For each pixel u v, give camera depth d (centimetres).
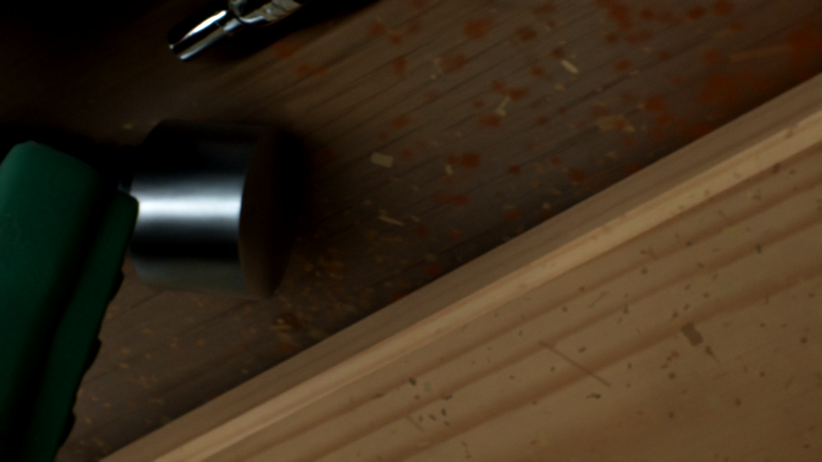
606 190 34.4
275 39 33.8
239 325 38.4
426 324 35.7
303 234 36.6
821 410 35.3
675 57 32.8
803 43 32.1
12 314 14.1
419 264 36.7
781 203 32.4
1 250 14.5
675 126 33.7
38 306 14.2
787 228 32.7
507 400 36.4
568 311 34.7
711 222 32.9
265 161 33.6
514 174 34.9
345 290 37.4
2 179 15.3
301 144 35.2
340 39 33.6
